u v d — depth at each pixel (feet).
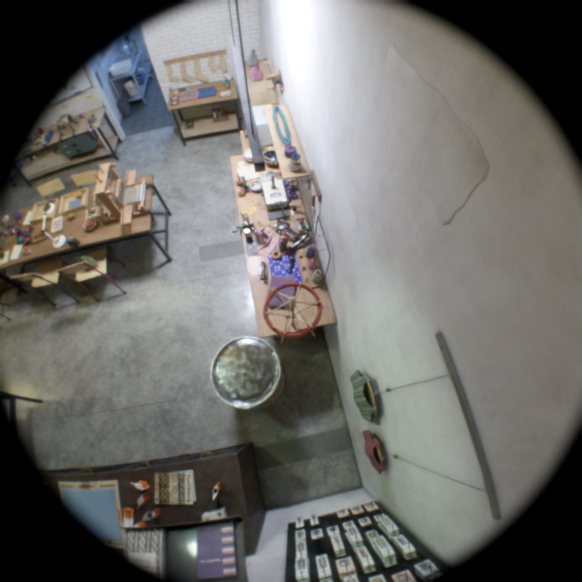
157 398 9.707
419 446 3.939
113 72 14.139
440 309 2.886
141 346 10.458
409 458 4.389
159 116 16.202
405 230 3.297
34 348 10.290
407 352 3.868
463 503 2.871
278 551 5.374
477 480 2.582
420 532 4.258
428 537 3.933
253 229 9.103
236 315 11.007
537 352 1.738
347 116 4.266
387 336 4.496
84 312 10.976
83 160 13.912
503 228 1.867
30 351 10.231
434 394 3.298
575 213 1.287
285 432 9.341
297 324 7.947
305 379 10.055
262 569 4.660
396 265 3.713
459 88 1.908
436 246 2.747
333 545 4.664
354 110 3.950
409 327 3.674
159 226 12.718
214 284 11.541
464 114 1.949
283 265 8.710
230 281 11.603
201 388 9.885
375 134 3.498
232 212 13.049
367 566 3.793
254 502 6.730
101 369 10.061
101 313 10.971
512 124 1.553
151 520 5.470
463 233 2.311
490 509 2.353
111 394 9.705
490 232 2.001
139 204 9.830
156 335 10.643
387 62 2.754
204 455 7.096
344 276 6.353
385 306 4.348
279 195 9.351
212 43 11.840
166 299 11.252
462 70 1.807
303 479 8.753
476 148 1.926
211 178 13.930
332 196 6.072
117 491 5.665
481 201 2.022
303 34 5.431
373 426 6.261
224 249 12.227
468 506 2.765
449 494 3.190
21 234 9.585
